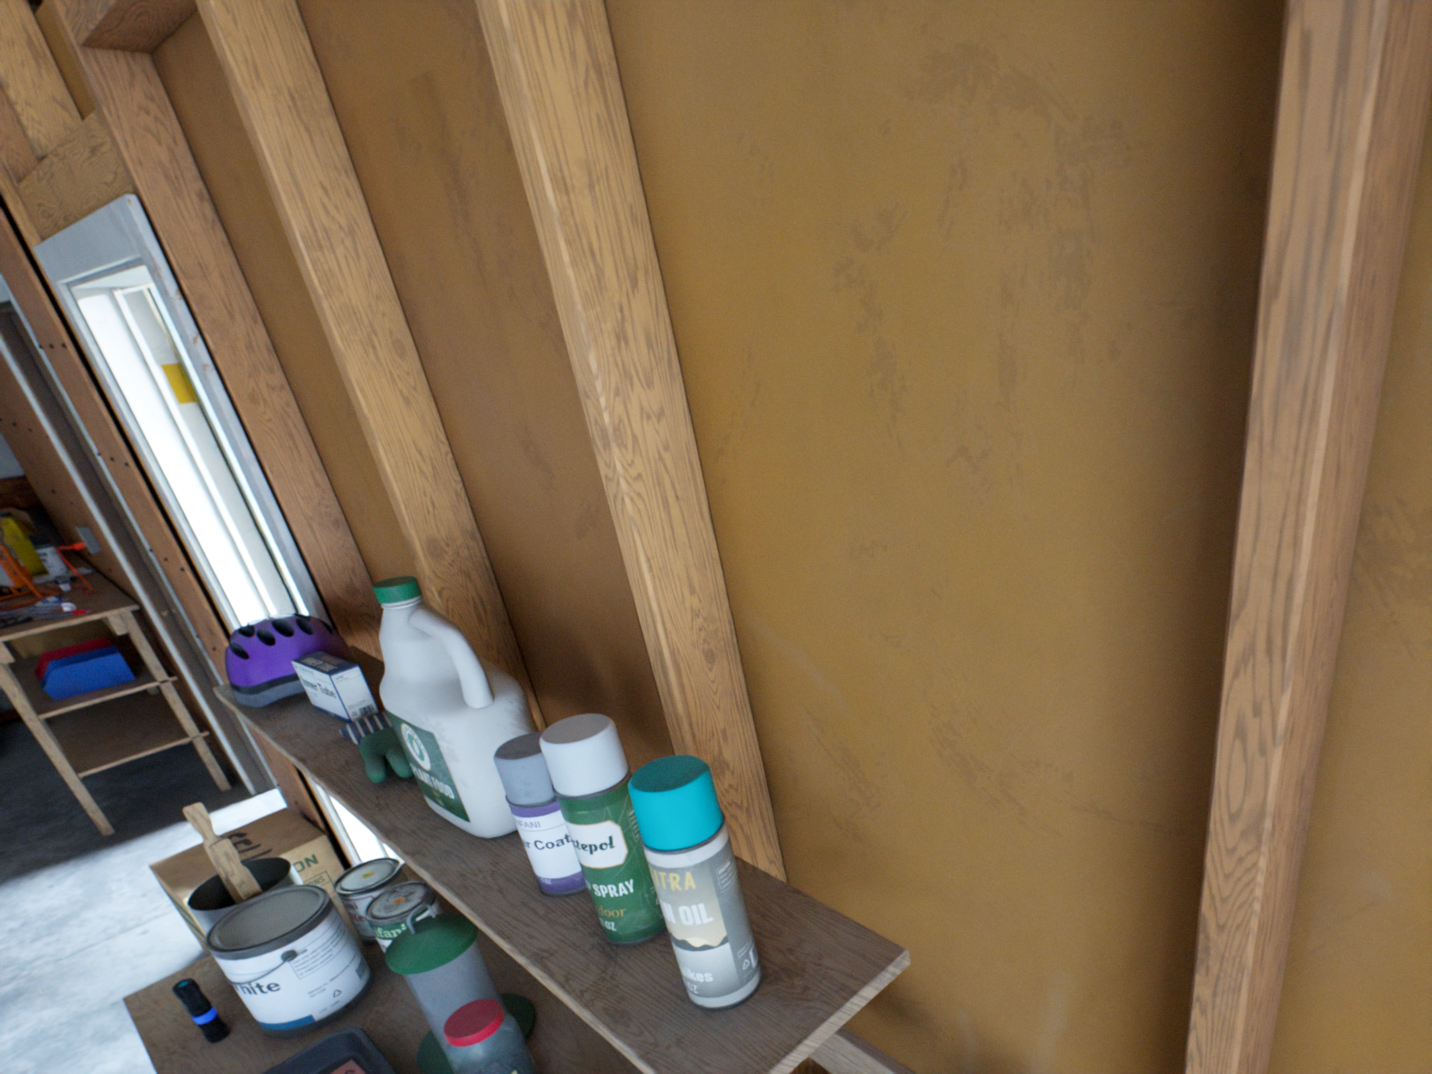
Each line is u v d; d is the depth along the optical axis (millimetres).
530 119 628
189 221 1333
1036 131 482
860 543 719
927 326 584
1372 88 313
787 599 818
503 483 1108
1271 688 437
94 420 2349
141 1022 1438
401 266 1038
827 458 702
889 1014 1040
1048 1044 850
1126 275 483
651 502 782
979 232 530
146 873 3357
